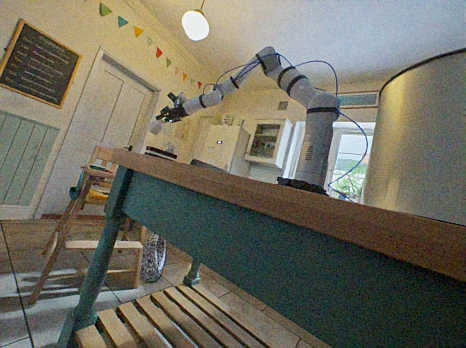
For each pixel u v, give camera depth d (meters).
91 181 1.208
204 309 1.011
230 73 3.468
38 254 1.420
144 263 1.489
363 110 2.674
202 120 3.575
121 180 0.759
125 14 2.357
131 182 0.767
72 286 1.198
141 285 1.391
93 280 0.730
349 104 2.787
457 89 0.316
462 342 0.244
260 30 2.388
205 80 3.590
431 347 0.257
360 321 0.301
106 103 2.488
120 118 2.653
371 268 0.309
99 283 0.744
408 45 2.062
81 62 2.088
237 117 3.913
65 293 1.126
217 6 2.225
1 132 1.710
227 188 0.439
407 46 2.076
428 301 0.268
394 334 0.278
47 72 1.885
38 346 0.806
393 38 2.032
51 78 1.914
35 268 1.265
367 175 0.430
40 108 1.889
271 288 0.384
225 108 4.165
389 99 0.416
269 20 2.219
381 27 1.954
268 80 3.363
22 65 1.748
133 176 0.770
